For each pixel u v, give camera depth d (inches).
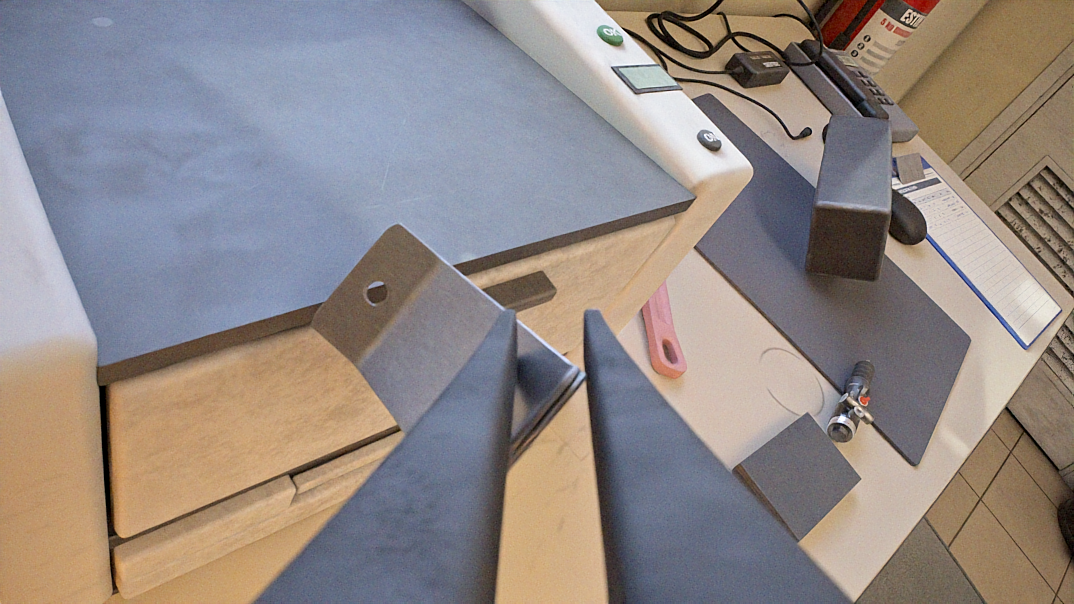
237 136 10.82
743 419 23.62
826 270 29.29
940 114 86.87
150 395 8.20
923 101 87.93
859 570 21.72
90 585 11.59
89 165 9.33
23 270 7.07
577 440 20.29
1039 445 87.52
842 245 28.42
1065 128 76.91
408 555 3.21
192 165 10.02
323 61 13.23
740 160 14.93
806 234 32.45
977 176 85.47
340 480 15.01
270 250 9.37
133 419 8.38
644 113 14.65
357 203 10.63
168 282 8.43
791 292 29.03
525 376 6.68
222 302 8.50
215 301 8.47
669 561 3.14
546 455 19.55
